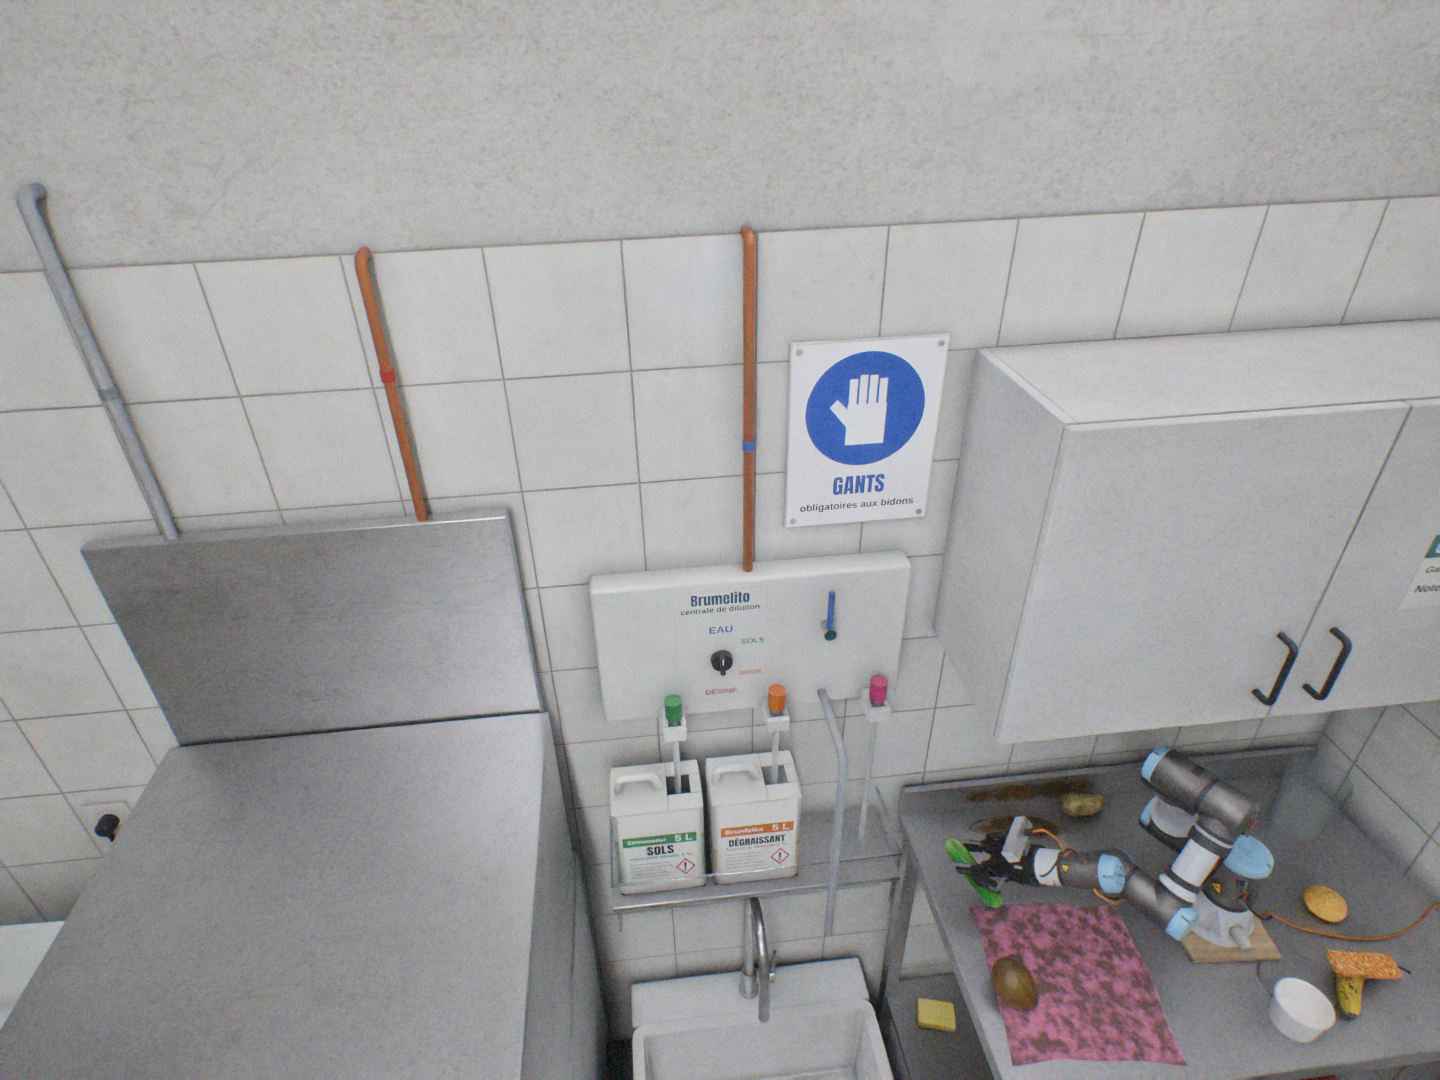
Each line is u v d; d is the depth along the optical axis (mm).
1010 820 1854
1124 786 1901
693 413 1331
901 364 1315
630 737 1701
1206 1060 1419
